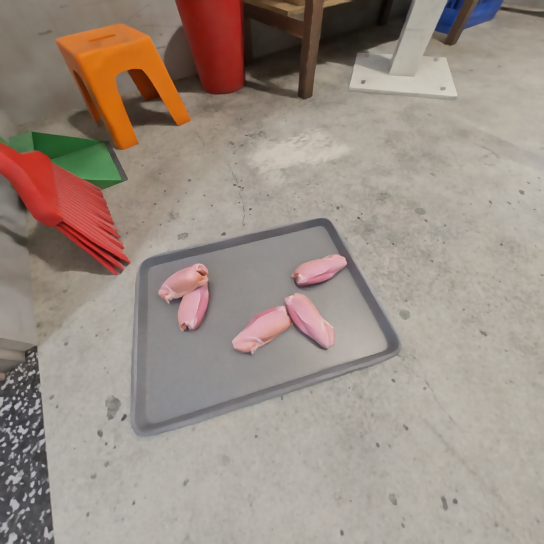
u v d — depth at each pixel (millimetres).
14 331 372
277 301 424
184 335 396
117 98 636
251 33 1021
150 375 364
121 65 604
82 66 563
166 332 400
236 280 451
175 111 747
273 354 374
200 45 763
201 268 395
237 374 360
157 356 379
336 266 428
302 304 384
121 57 596
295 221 496
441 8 733
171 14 840
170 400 345
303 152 670
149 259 460
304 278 418
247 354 376
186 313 383
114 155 698
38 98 808
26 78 761
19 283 436
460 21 1021
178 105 743
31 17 683
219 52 775
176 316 415
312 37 700
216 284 447
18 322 388
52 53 753
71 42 607
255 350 368
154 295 440
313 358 369
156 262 471
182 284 386
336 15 1169
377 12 1281
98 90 602
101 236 446
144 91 861
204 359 374
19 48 711
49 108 841
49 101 828
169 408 339
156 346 388
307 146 686
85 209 458
